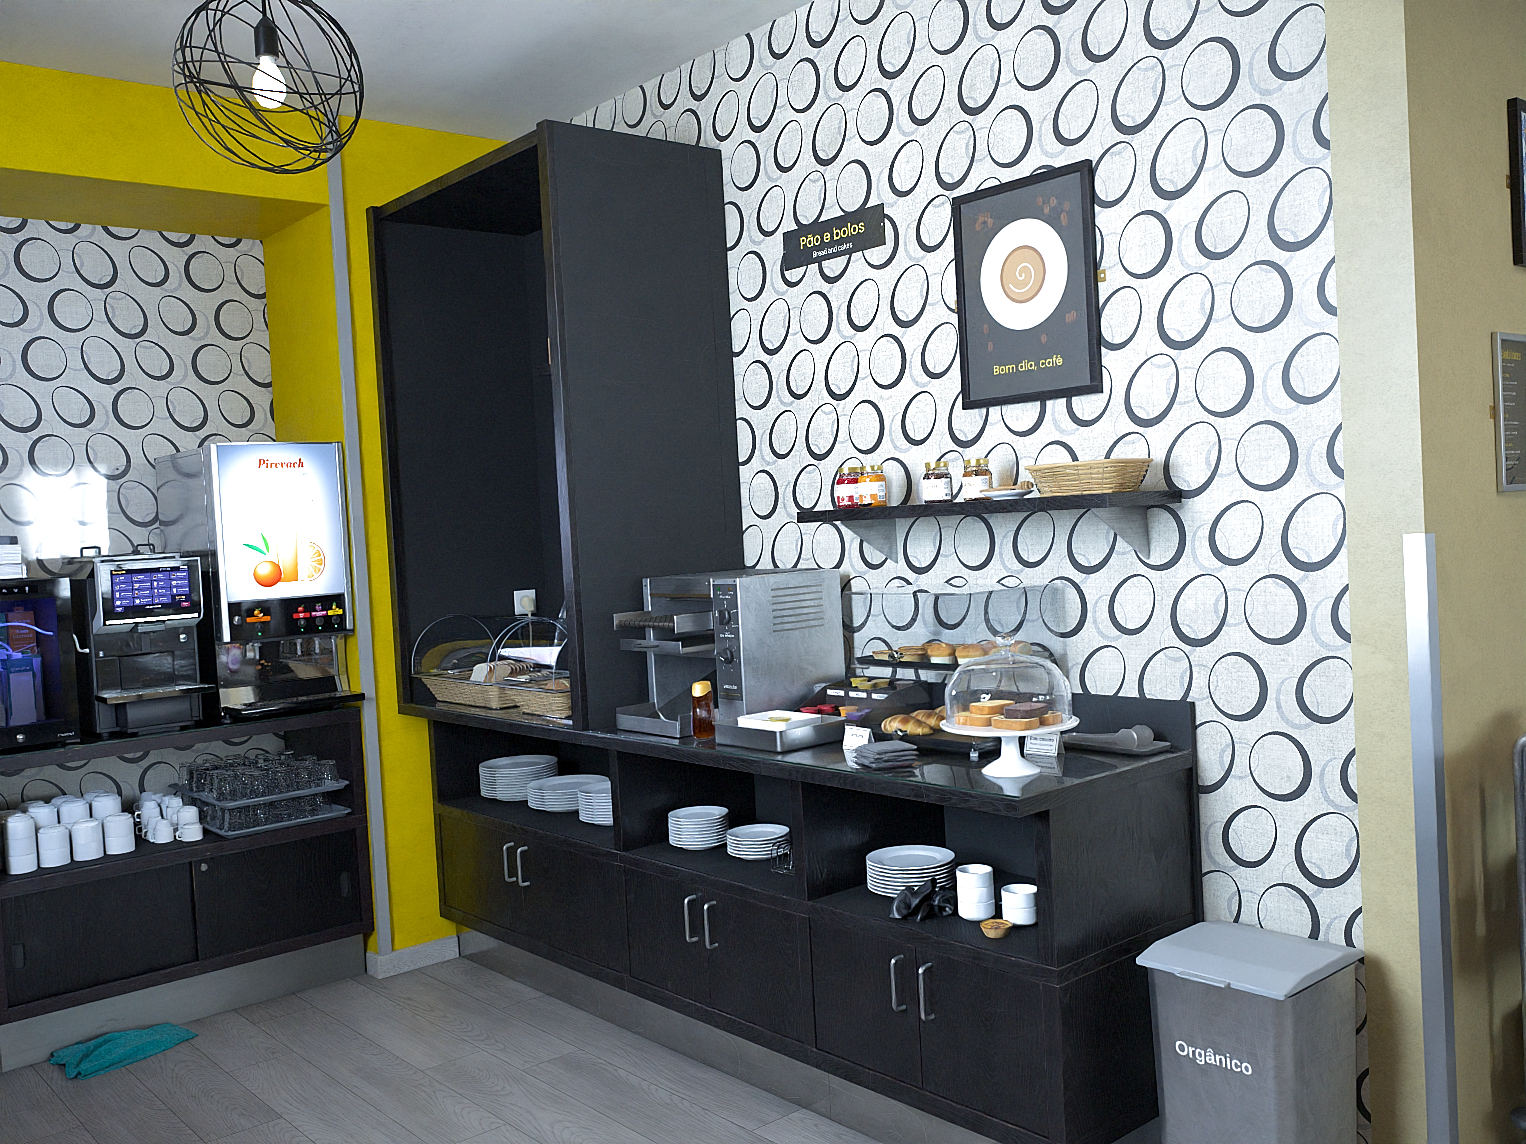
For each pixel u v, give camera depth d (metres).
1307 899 2.746
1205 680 2.892
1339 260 2.613
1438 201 2.579
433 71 4.061
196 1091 3.602
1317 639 2.695
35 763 3.827
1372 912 2.644
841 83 3.610
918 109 3.409
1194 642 2.906
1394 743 2.591
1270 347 2.732
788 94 3.770
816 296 3.735
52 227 4.411
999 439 3.277
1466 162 2.665
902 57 3.439
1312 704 2.712
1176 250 2.880
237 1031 4.032
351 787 4.454
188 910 4.127
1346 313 2.609
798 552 3.858
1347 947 2.622
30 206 4.211
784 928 3.223
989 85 3.233
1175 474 2.916
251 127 4.231
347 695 4.327
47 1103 3.577
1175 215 2.877
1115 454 3.028
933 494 3.194
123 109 3.986
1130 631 3.027
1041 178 3.110
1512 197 2.803
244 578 4.205
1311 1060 2.488
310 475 4.340
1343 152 2.594
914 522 3.508
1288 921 2.781
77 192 4.080
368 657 4.435
